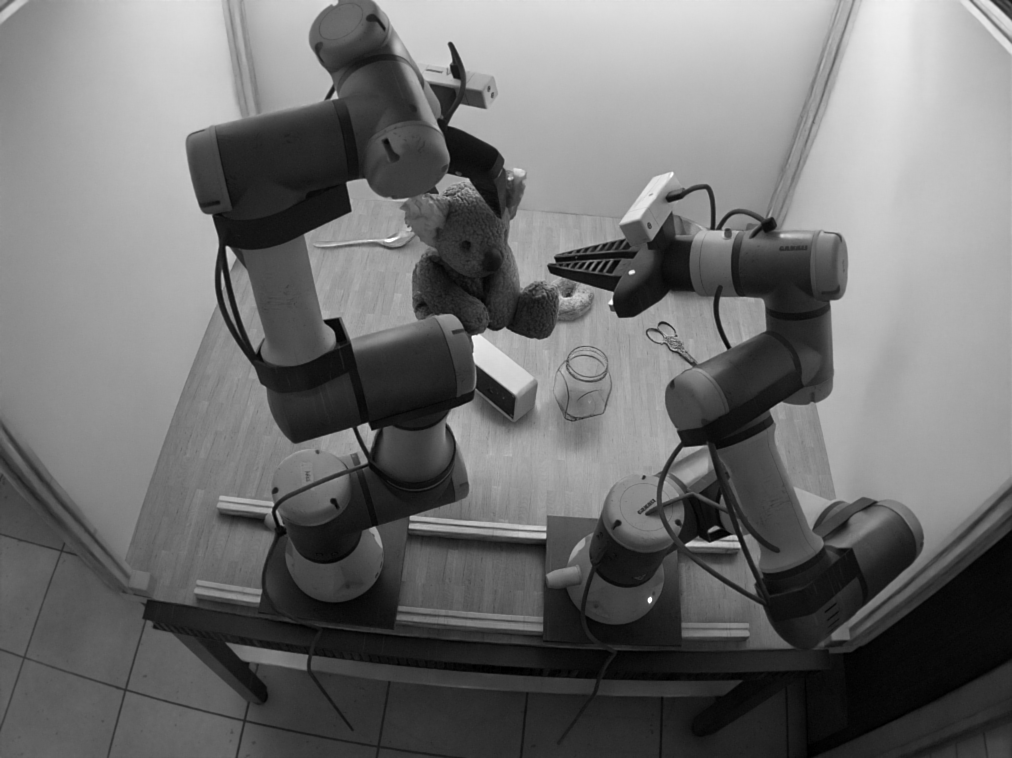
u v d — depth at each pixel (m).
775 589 0.606
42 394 0.721
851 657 1.334
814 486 1.074
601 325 1.257
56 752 1.320
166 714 1.419
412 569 0.964
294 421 0.584
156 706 1.428
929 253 0.830
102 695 1.423
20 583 1.565
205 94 1.076
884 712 1.147
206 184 0.459
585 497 1.048
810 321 0.619
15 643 1.465
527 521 1.019
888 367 0.931
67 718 1.374
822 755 1.322
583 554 0.893
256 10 1.109
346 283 1.288
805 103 1.185
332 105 0.484
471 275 0.822
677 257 0.672
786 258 0.604
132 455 0.956
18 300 0.660
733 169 1.325
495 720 1.482
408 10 1.112
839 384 1.087
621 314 0.679
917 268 0.860
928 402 0.818
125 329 0.914
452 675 1.320
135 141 0.875
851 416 1.036
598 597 0.889
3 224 0.617
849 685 1.313
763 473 0.600
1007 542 0.895
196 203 1.107
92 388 0.835
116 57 0.783
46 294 0.714
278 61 1.191
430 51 1.173
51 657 1.460
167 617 0.893
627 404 1.155
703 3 1.067
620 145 1.305
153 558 0.941
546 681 1.322
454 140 0.651
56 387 0.750
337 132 0.479
